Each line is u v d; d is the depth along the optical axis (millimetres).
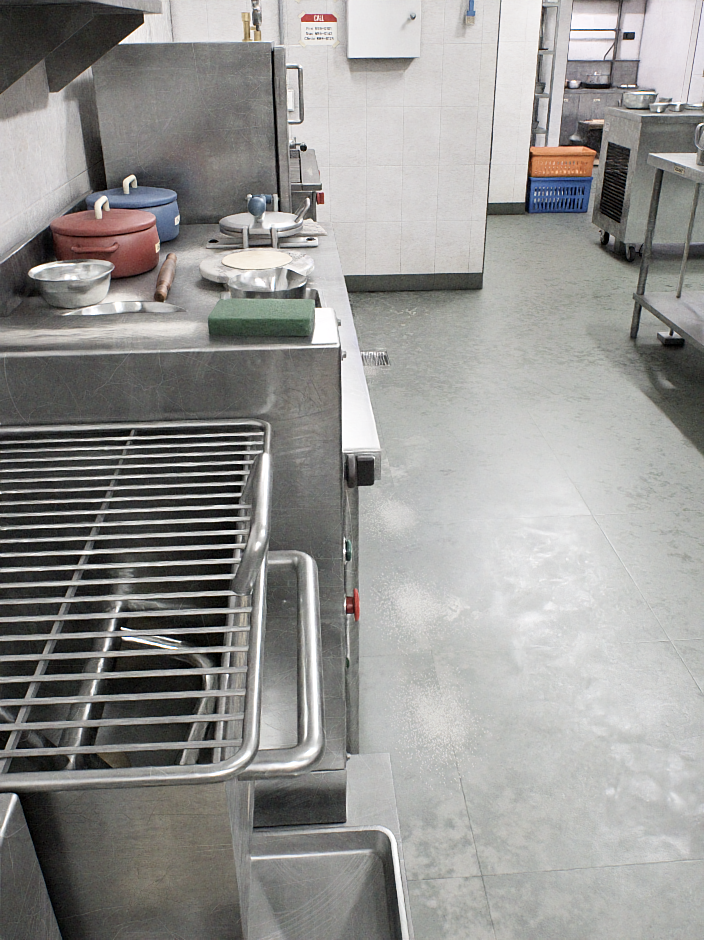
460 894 1417
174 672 479
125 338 785
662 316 3631
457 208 4553
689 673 1906
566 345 3916
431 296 4655
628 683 1879
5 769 420
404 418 3182
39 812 433
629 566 2292
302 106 2673
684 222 5204
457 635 2035
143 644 847
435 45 4157
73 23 1422
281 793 1050
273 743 1007
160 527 824
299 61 4151
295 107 4253
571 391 3414
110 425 780
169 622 880
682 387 3448
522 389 3435
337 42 4118
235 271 1683
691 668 1921
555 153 6583
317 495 845
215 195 2337
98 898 470
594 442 2988
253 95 2219
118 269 1771
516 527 2477
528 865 1466
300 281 1089
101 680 772
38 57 1444
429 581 2236
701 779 1632
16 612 861
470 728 1761
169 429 784
